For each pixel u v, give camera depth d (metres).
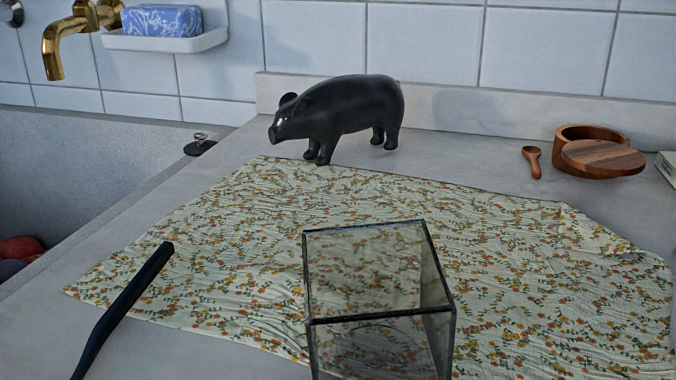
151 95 0.874
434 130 0.737
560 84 0.681
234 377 0.344
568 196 0.560
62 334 0.380
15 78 0.946
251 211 0.536
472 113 0.709
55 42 0.721
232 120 0.848
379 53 0.734
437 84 0.720
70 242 0.547
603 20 0.636
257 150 0.680
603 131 0.635
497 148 0.678
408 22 0.705
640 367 0.344
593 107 0.660
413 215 0.527
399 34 0.715
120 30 0.771
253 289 0.423
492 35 0.681
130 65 0.862
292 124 0.591
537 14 0.655
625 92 0.662
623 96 0.664
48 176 0.976
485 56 0.694
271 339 0.373
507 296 0.413
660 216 0.520
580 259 0.456
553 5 0.646
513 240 0.485
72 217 1.000
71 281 0.437
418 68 0.727
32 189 1.003
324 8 0.731
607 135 0.632
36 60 0.915
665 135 0.648
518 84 0.696
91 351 0.349
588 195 0.562
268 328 0.384
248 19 0.770
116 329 0.385
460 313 0.395
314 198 0.561
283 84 0.773
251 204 0.550
